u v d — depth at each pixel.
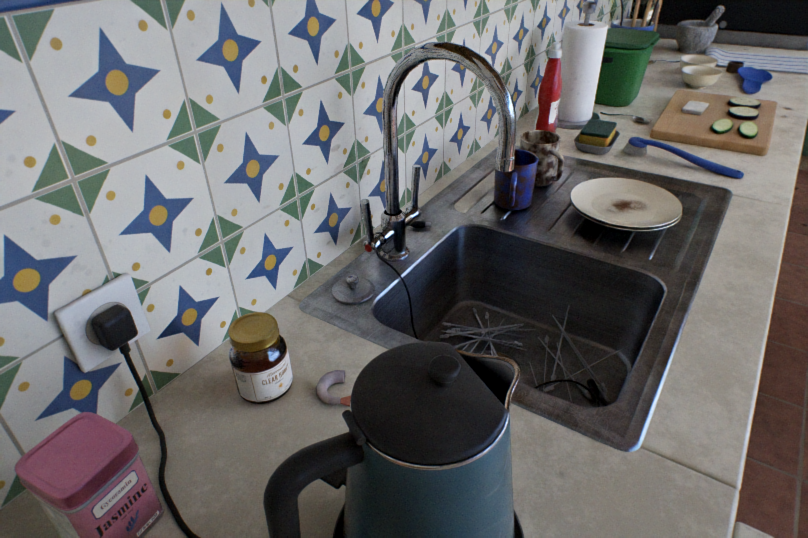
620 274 0.938
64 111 0.524
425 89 1.055
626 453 0.628
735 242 0.982
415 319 0.993
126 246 0.620
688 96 1.564
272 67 0.721
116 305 0.612
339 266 0.949
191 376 0.743
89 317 0.596
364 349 0.778
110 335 0.596
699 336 0.784
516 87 1.427
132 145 0.591
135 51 0.564
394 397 0.409
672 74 1.815
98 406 0.651
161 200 0.640
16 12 0.470
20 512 0.588
